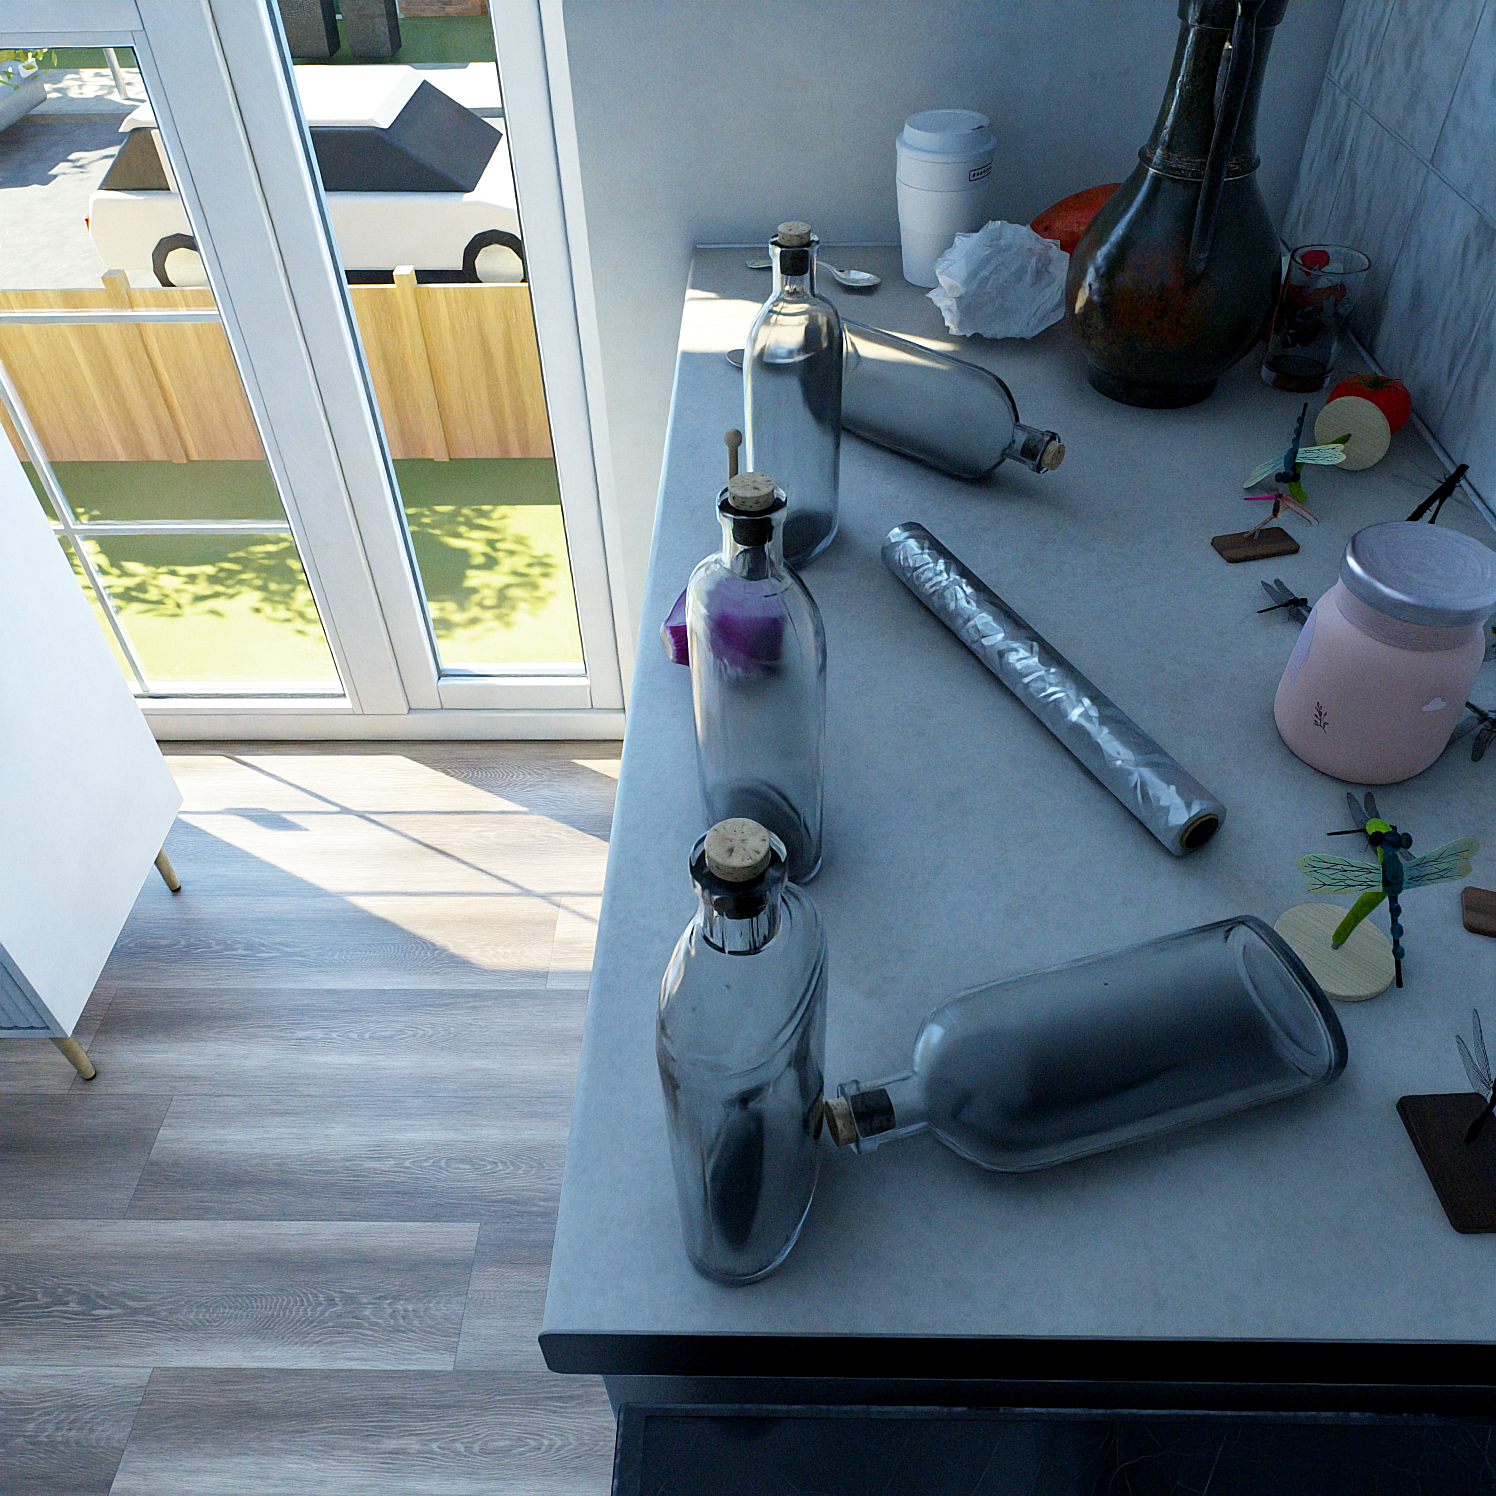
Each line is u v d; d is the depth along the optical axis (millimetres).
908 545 794
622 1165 519
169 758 2040
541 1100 1562
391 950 1740
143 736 1645
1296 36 1111
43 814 1419
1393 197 1001
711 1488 443
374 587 1855
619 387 1361
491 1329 1356
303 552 1802
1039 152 1183
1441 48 928
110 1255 1425
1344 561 629
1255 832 650
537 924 1770
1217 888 623
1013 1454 449
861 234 1240
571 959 1723
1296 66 1128
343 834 1907
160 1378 1325
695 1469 447
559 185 1445
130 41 1340
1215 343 918
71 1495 1244
